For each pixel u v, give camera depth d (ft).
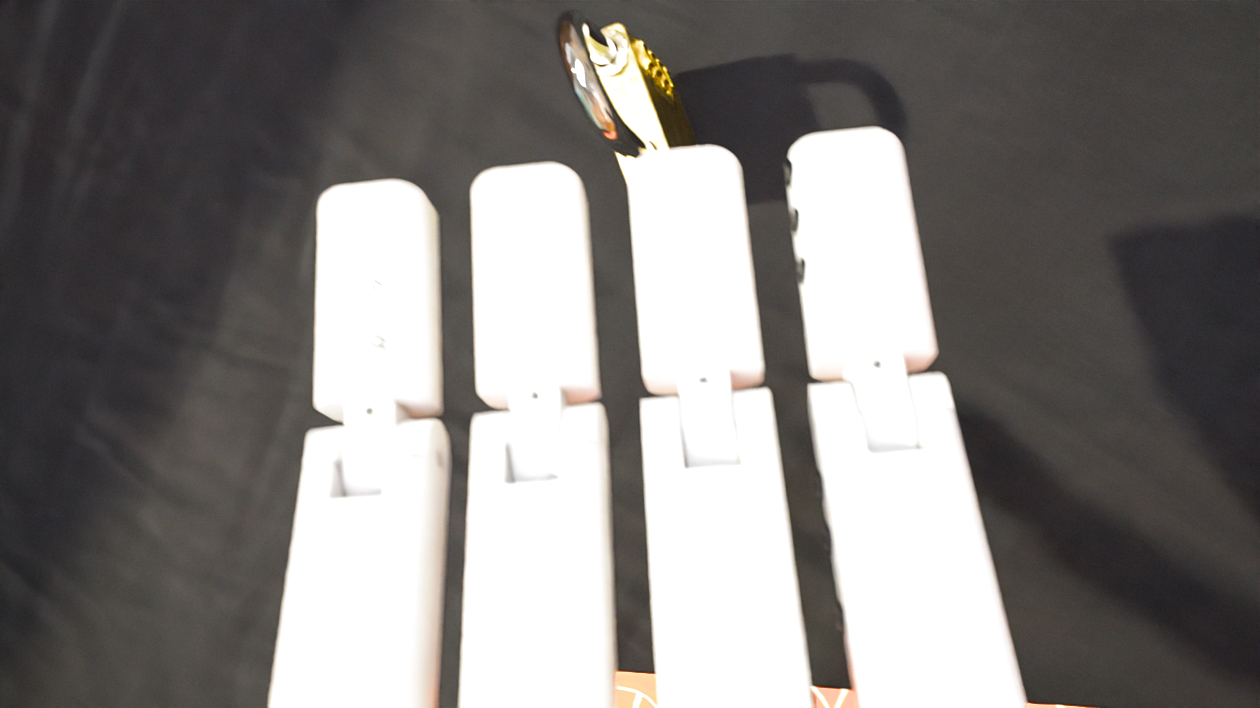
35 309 1.195
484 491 0.362
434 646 0.363
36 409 1.196
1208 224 0.842
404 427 0.387
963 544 0.331
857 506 0.343
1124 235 0.860
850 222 0.384
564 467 0.363
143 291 1.151
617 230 0.989
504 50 1.021
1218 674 0.843
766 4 0.946
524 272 0.392
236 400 1.116
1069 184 0.872
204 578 1.131
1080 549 0.873
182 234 1.135
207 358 1.127
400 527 0.358
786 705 0.311
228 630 1.122
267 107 1.102
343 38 1.074
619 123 0.709
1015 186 0.885
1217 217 0.840
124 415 1.160
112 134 1.161
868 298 0.375
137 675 1.158
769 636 0.323
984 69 0.891
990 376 0.892
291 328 1.095
